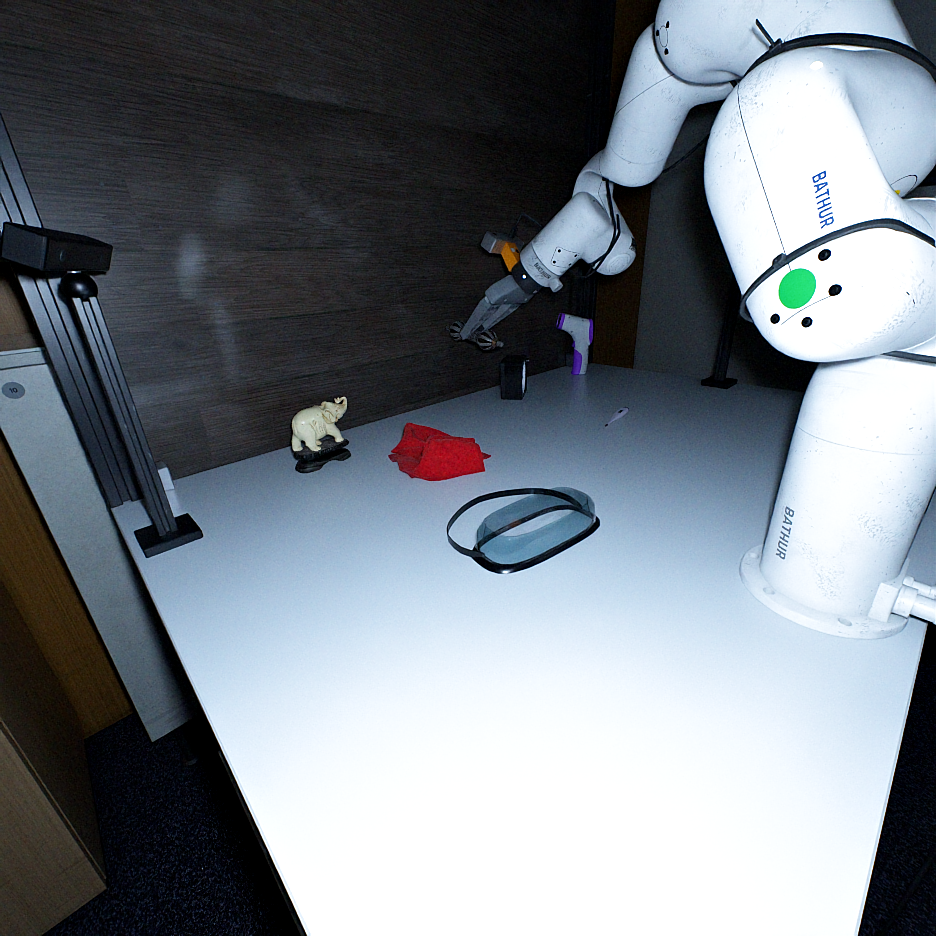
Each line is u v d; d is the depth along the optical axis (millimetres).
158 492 525
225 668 370
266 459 774
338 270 801
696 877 234
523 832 255
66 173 546
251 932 781
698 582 441
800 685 333
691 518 547
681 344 2263
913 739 1035
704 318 2151
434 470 674
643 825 256
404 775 287
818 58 266
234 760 300
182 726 1018
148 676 892
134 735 1126
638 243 2194
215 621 420
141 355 643
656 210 2159
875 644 364
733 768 282
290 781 286
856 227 248
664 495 601
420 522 565
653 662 357
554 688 340
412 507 600
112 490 629
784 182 277
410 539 531
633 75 513
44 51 509
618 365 2372
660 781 277
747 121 292
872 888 800
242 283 705
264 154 679
